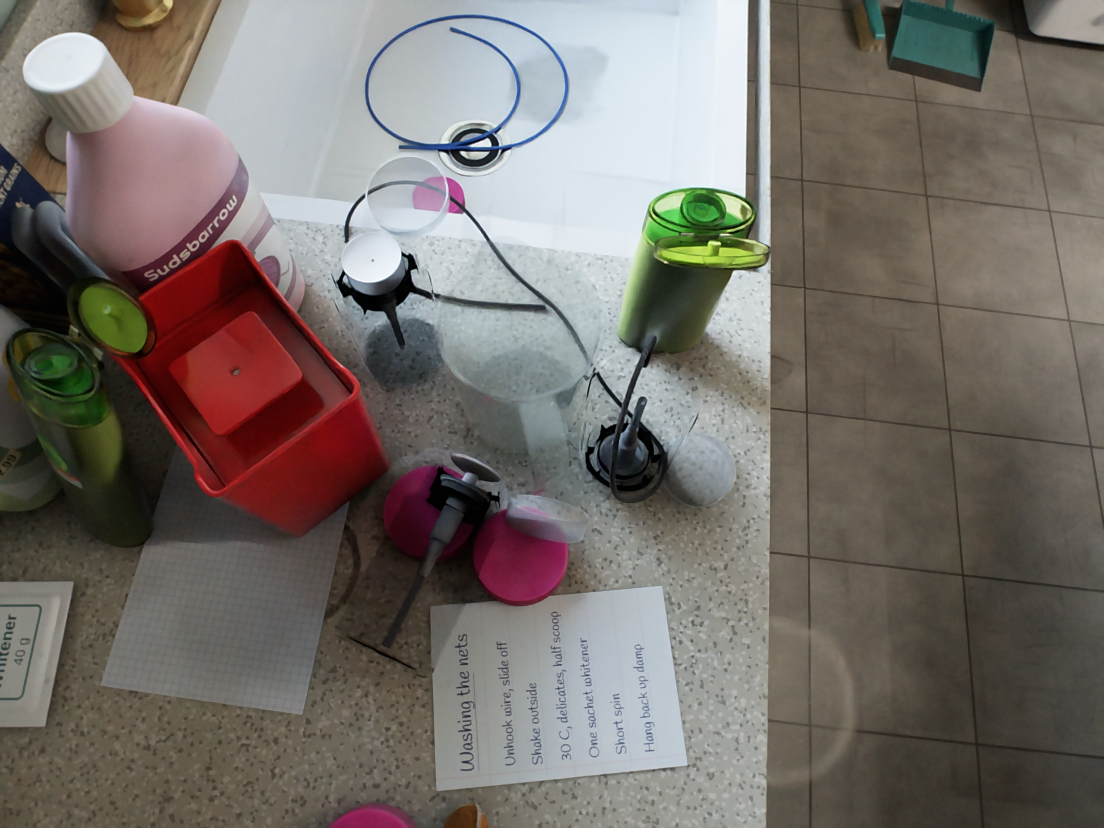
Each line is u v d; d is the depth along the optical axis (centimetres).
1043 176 175.1
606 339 53.2
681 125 84.2
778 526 140.9
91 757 42.0
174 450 49.2
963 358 155.7
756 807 41.9
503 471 49.2
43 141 58.8
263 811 41.2
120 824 40.7
